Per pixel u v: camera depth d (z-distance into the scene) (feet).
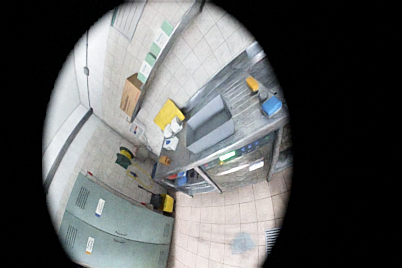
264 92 0.813
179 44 1.763
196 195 4.685
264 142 1.055
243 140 1.109
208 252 2.680
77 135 3.550
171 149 3.156
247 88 1.253
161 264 3.571
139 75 2.108
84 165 3.617
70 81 2.249
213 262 2.295
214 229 3.003
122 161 4.900
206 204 3.913
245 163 1.648
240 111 1.317
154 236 3.930
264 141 1.042
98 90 3.229
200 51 1.762
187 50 1.841
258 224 1.665
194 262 2.875
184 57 2.013
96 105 3.986
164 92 3.054
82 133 3.808
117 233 2.772
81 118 3.852
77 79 2.626
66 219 1.600
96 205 2.632
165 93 3.077
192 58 1.976
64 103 2.462
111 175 4.676
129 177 5.478
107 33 1.470
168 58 2.130
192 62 2.063
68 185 2.711
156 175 3.491
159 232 4.190
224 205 3.123
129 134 5.467
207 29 1.270
